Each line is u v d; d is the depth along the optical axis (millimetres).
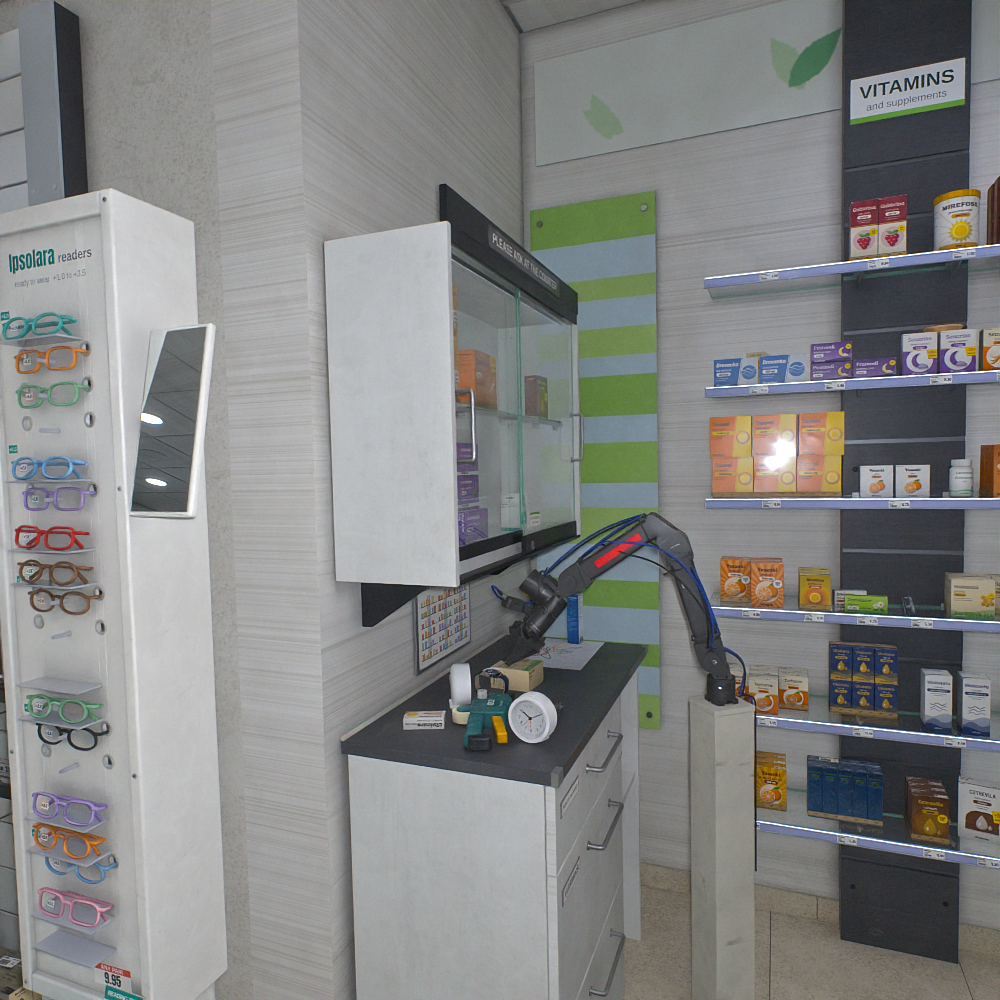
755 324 2138
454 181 1877
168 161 1392
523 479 1644
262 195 1313
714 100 2138
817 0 2019
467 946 1302
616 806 1688
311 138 1299
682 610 2270
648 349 2240
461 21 1919
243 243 1336
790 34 2050
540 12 2249
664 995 1875
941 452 1908
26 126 1445
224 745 1428
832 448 1875
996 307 1908
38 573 1014
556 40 2313
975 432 1943
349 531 1344
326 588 1341
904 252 1791
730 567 2043
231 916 1449
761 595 1970
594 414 2318
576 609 2065
